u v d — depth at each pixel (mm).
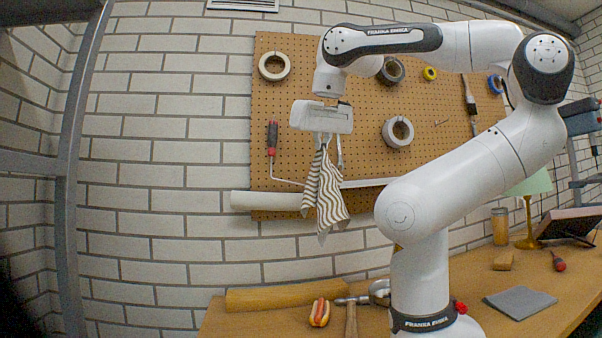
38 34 529
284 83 914
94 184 639
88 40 423
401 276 376
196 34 889
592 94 1727
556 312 369
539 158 322
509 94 427
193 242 698
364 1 1168
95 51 441
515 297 488
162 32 850
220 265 702
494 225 951
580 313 329
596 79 1684
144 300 586
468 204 352
